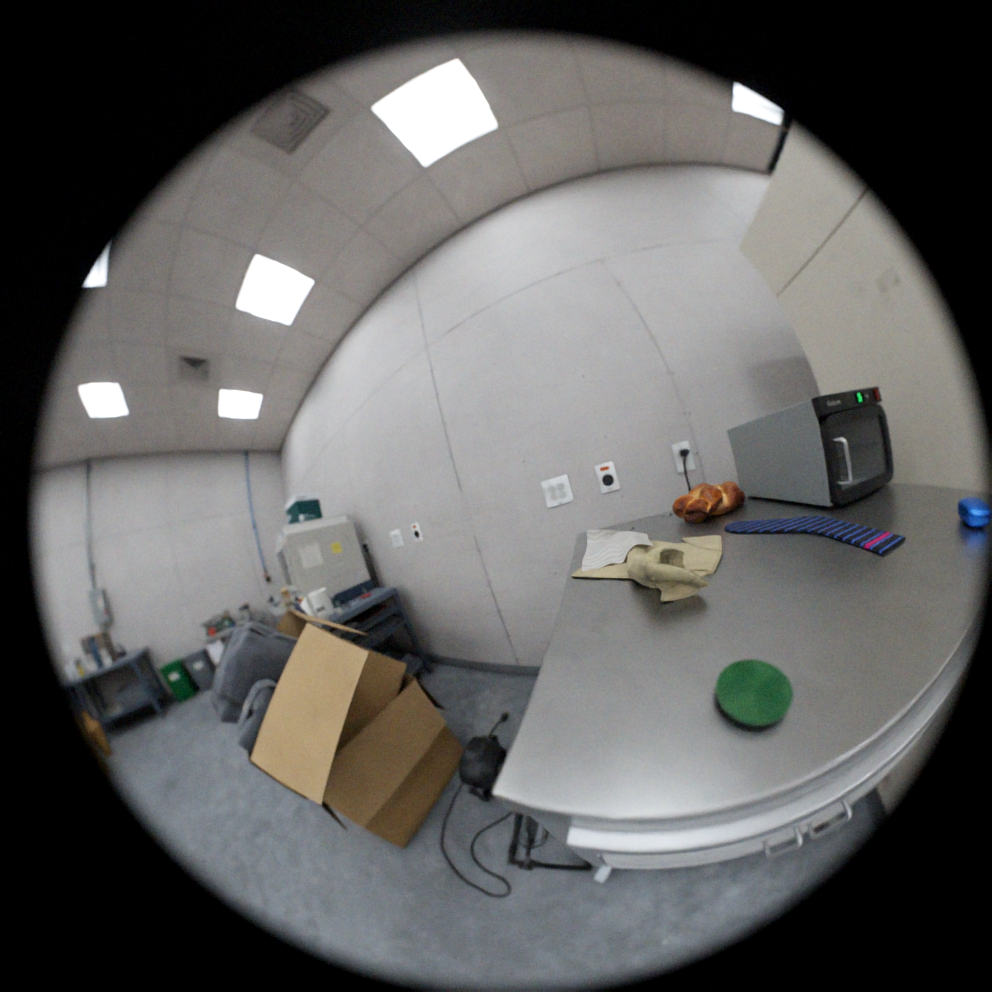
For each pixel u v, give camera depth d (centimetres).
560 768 7.2
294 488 237.4
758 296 36.9
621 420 81.5
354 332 140.5
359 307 124.7
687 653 11.8
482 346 98.4
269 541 232.9
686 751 5.3
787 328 34.7
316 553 113.0
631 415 79.5
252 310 61.2
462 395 107.4
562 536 99.7
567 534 98.6
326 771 20.3
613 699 11.0
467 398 106.6
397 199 45.6
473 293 93.8
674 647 13.0
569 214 59.8
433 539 130.0
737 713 5.2
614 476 86.3
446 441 115.5
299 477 221.7
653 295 61.6
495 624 123.0
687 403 68.7
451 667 145.7
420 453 124.0
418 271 104.8
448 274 96.8
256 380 123.4
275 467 257.4
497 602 119.5
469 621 130.7
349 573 133.0
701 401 65.9
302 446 207.3
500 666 127.9
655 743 6.7
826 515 13.4
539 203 62.1
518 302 86.4
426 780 46.0
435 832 28.4
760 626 9.6
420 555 137.1
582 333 79.4
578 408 87.5
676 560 21.2
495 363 97.6
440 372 110.5
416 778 43.6
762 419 25.2
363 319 133.9
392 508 141.3
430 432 118.9
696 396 66.3
